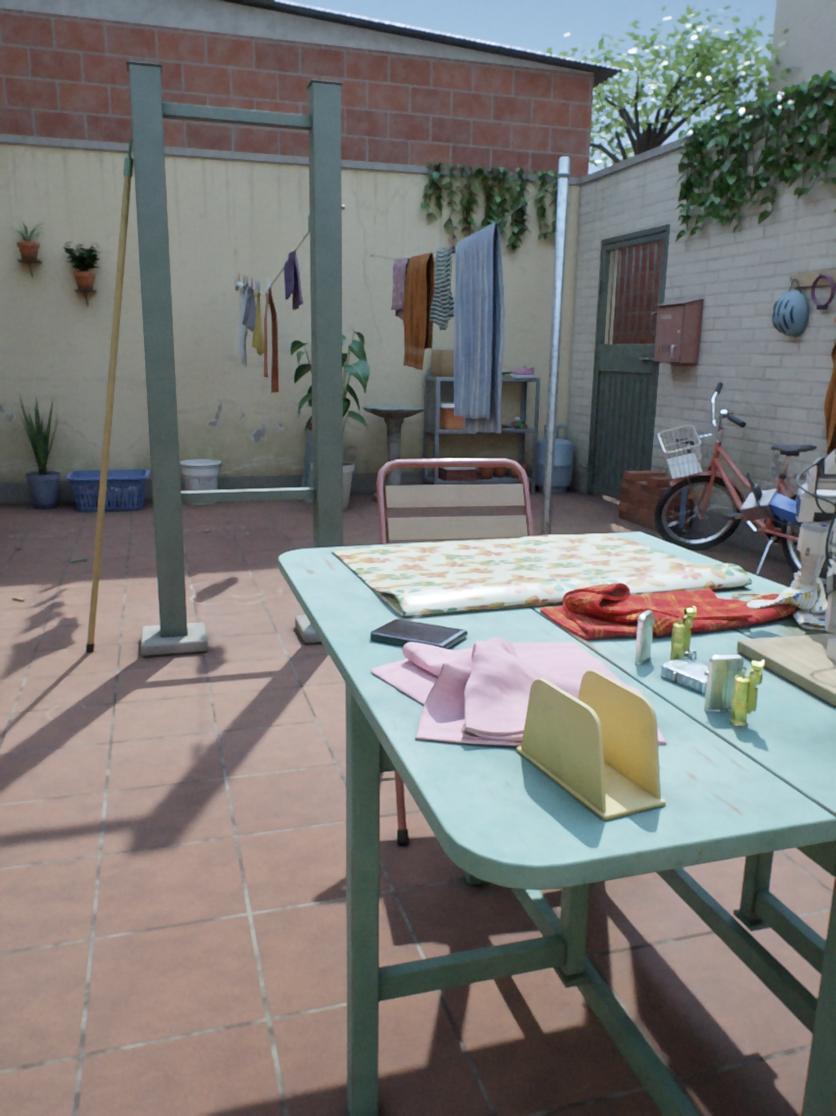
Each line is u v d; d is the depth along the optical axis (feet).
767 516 4.061
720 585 4.604
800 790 2.521
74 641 11.132
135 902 5.919
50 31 19.196
